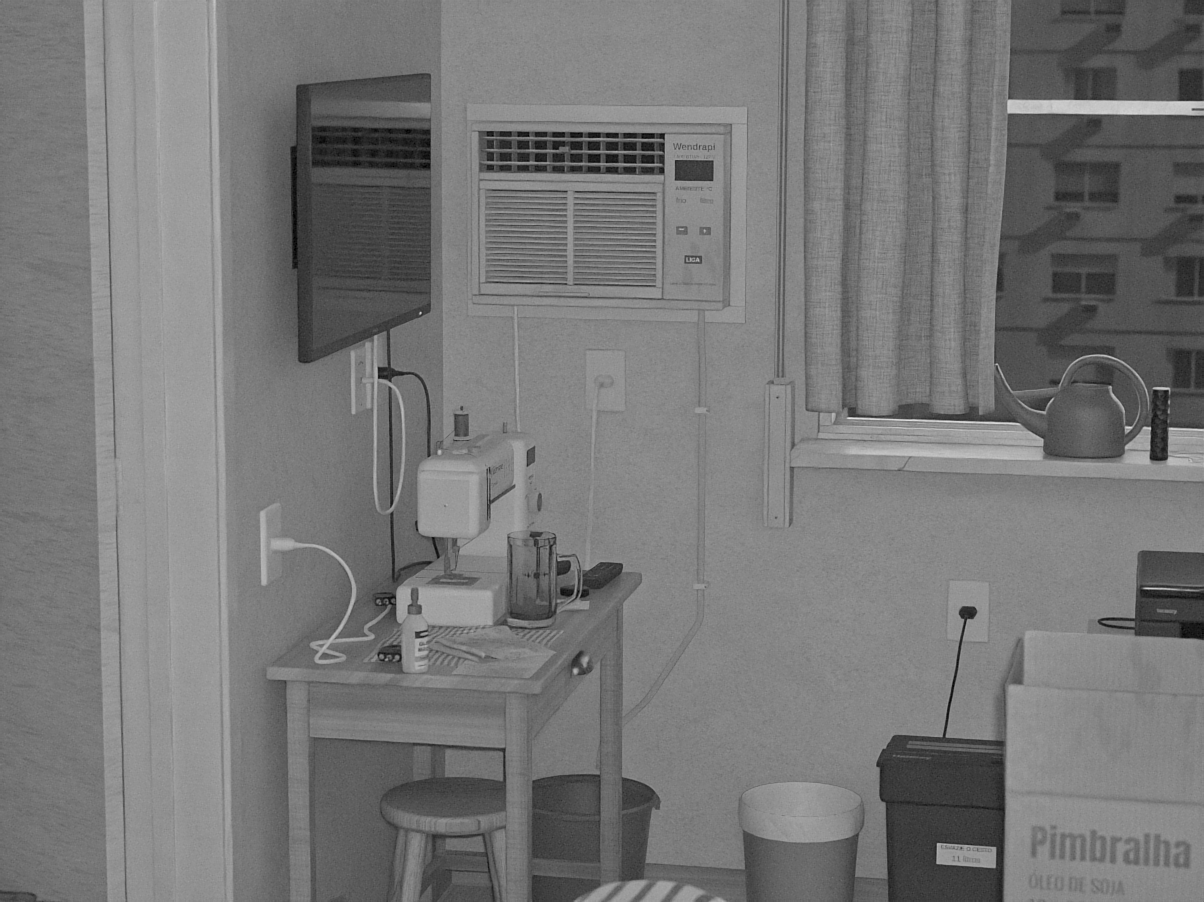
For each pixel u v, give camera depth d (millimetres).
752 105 5241
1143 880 3029
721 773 5465
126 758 4250
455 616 4589
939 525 5298
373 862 5078
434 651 4448
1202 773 2992
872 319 4952
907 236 5065
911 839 5149
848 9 4982
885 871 5429
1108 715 3000
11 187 4194
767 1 5204
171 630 4193
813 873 5187
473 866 5175
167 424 4141
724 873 5481
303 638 4605
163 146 4072
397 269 4740
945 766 5102
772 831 5178
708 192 5183
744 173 5253
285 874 4554
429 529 4579
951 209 4928
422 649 4298
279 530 4427
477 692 4322
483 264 5289
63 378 4165
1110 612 5259
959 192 4925
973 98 4993
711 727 5454
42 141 4130
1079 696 3002
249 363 4278
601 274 5253
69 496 4190
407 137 4767
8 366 4254
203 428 4130
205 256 4086
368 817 5034
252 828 4376
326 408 4686
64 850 4308
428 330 5326
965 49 4884
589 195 5228
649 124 5200
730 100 5248
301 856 4418
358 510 4898
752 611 5399
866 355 4964
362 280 4534
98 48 4054
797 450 5162
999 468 5076
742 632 5410
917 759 5129
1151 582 4787
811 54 4916
